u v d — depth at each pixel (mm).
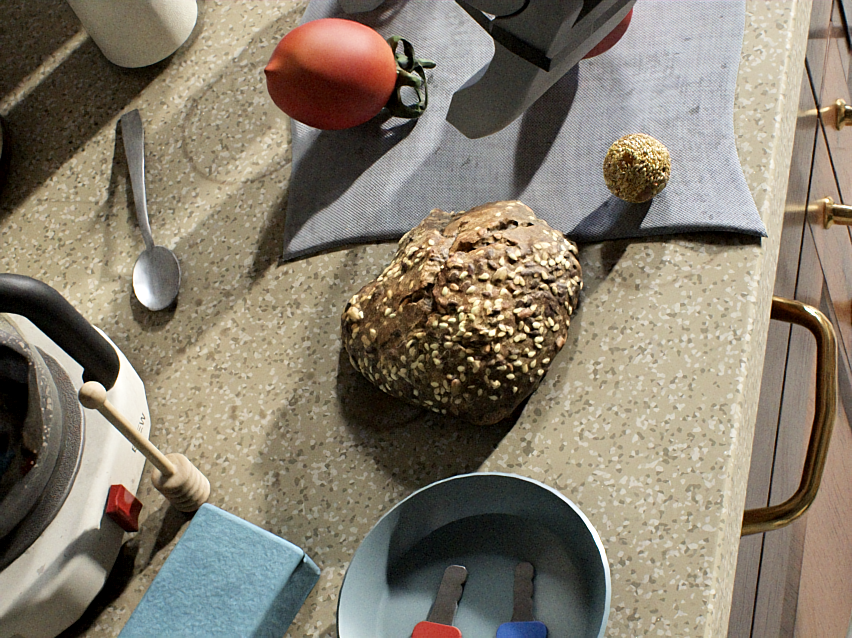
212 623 870
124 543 940
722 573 846
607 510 868
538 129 984
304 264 989
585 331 918
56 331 848
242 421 953
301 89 965
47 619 904
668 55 980
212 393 967
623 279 925
